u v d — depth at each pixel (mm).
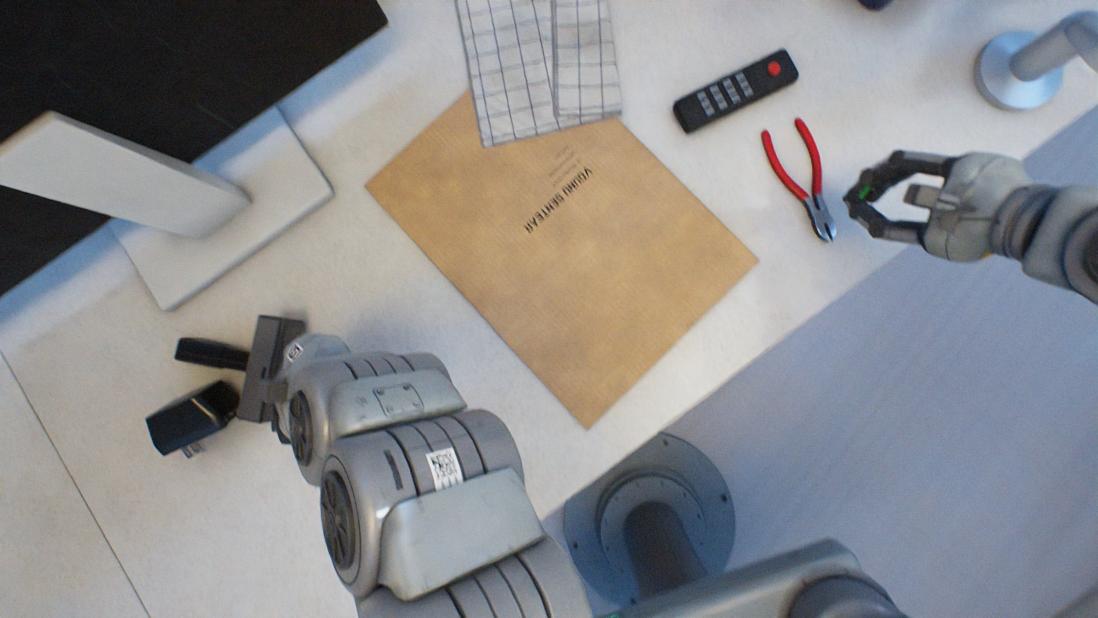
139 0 364
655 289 608
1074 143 1665
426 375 305
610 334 604
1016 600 1529
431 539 215
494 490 245
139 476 611
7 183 411
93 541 605
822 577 745
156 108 453
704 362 602
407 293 623
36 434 621
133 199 503
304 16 469
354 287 626
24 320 637
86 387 625
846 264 608
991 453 1575
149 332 629
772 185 621
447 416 286
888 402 1601
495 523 234
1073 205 334
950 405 1594
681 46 643
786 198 618
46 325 635
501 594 216
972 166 408
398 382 290
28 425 623
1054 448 1570
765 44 640
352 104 651
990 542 1548
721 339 604
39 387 627
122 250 642
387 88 652
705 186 624
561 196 624
